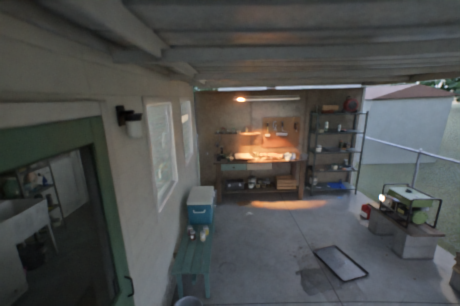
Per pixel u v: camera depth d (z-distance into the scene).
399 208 2.954
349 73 2.265
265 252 3.072
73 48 0.938
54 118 0.779
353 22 0.890
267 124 4.662
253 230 3.587
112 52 1.098
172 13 0.766
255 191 4.582
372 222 3.456
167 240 2.274
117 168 1.207
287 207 4.299
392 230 3.373
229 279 2.630
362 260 2.887
